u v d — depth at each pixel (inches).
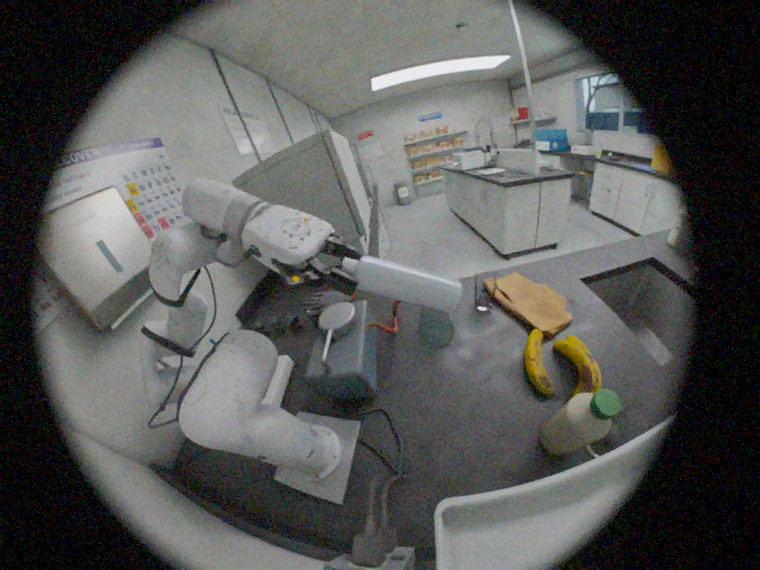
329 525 9.72
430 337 21.00
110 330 13.86
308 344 26.50
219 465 15.03
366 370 15.88
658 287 13.65
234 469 14.53
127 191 16.42
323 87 84.16
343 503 10.76
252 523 8.54
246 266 40.50
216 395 7.21
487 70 93.80
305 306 34.40
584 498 2.11
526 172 59.85
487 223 82.60
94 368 11.09
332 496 11.12
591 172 73.32
